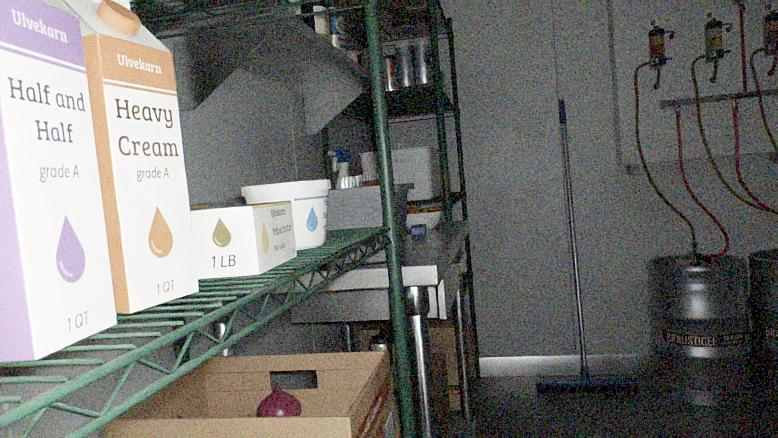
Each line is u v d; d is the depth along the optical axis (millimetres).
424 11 2446
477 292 2949
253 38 1157
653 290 2529
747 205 2668
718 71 2537
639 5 2577
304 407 1031
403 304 1003
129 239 390
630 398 2534
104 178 384
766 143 2523
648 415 2349
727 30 2512
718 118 2552
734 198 2676
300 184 689
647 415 2350
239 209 519
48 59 313
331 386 1018
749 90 2519
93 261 338
